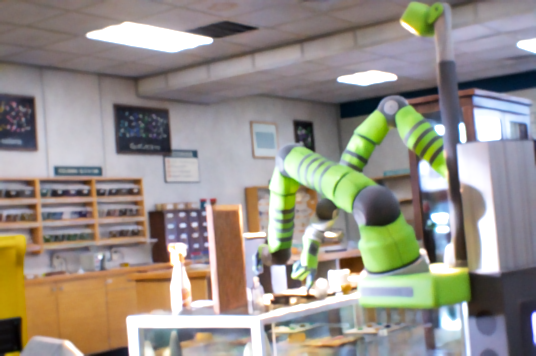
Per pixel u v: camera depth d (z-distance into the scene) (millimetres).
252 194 11490
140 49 8573
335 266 8676
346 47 8430
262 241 3284
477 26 7763
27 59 8616
